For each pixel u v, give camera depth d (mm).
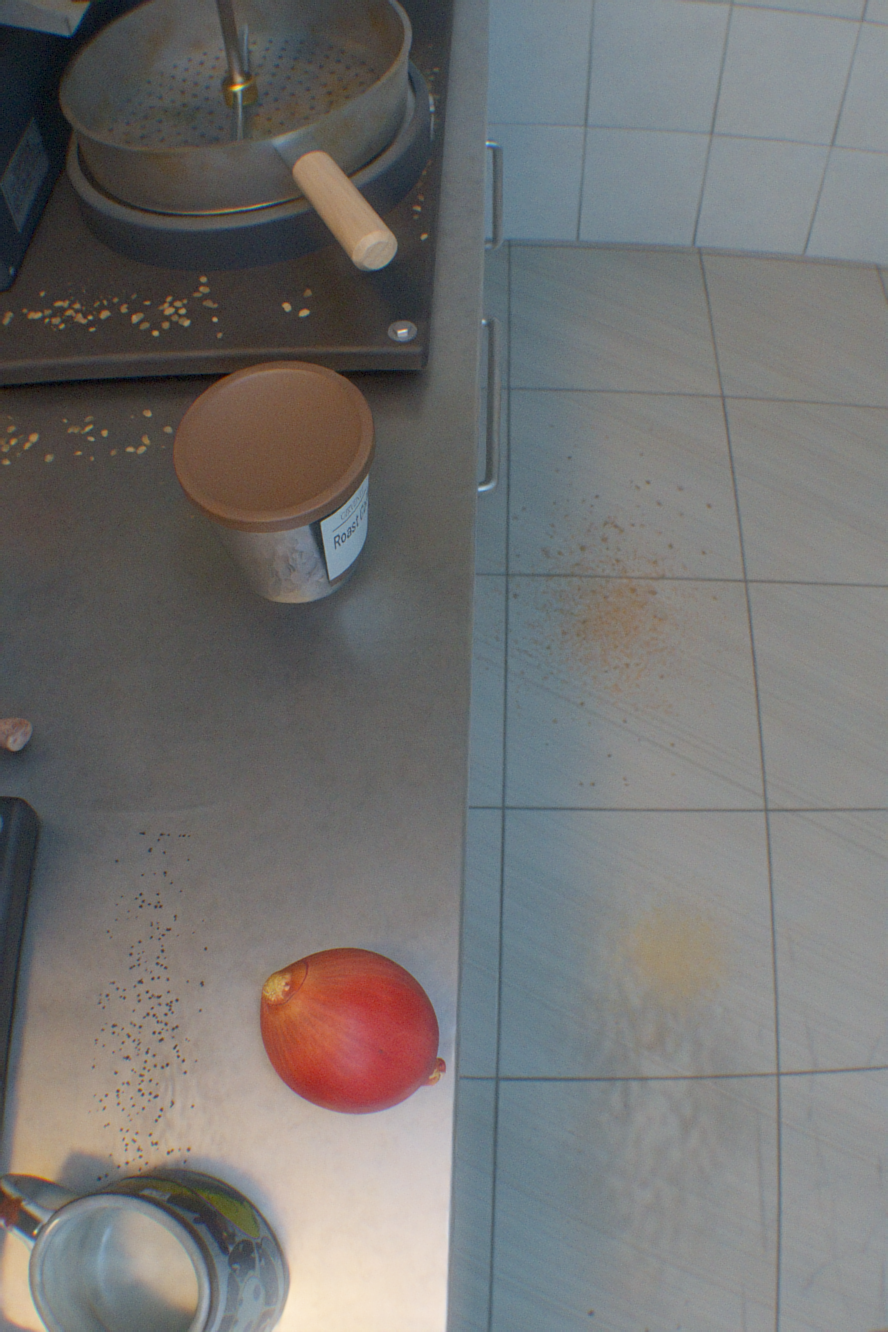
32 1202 369
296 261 664
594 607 1500
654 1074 1220
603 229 1800
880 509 1566
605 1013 1255
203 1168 456
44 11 556
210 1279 355
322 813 533
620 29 1432
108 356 634
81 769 545
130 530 610
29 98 645
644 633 1481
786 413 1649
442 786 538
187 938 506
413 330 631
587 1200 1155
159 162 598
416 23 798
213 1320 352
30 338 644
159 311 649
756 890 1317
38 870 521
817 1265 1103
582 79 1521
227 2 602
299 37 731
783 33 1405
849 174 1636
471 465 624
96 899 514
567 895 1322
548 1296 1104
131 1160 457
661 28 1424
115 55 686
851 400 1662
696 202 1729
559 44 1464
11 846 492
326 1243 440
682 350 1709
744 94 1518
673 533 1551
